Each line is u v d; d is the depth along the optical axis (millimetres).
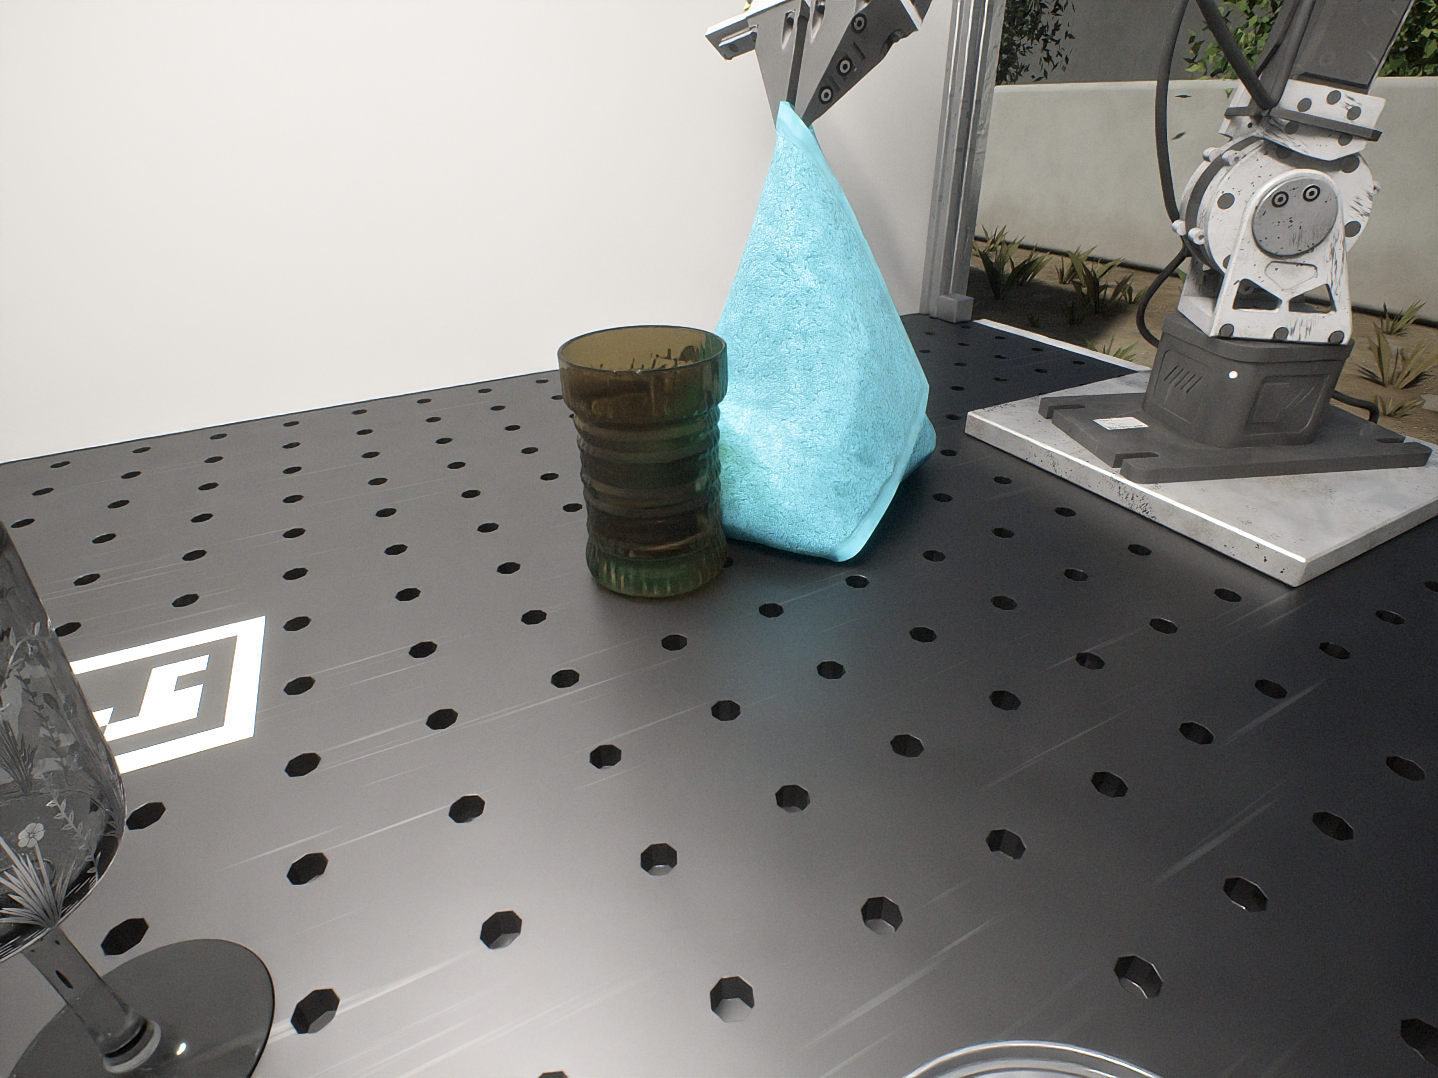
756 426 403
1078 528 429
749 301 391
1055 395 576
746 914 225
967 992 204
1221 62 5194
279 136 527
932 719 297
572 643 342
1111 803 259
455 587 383
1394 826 247
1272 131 385
